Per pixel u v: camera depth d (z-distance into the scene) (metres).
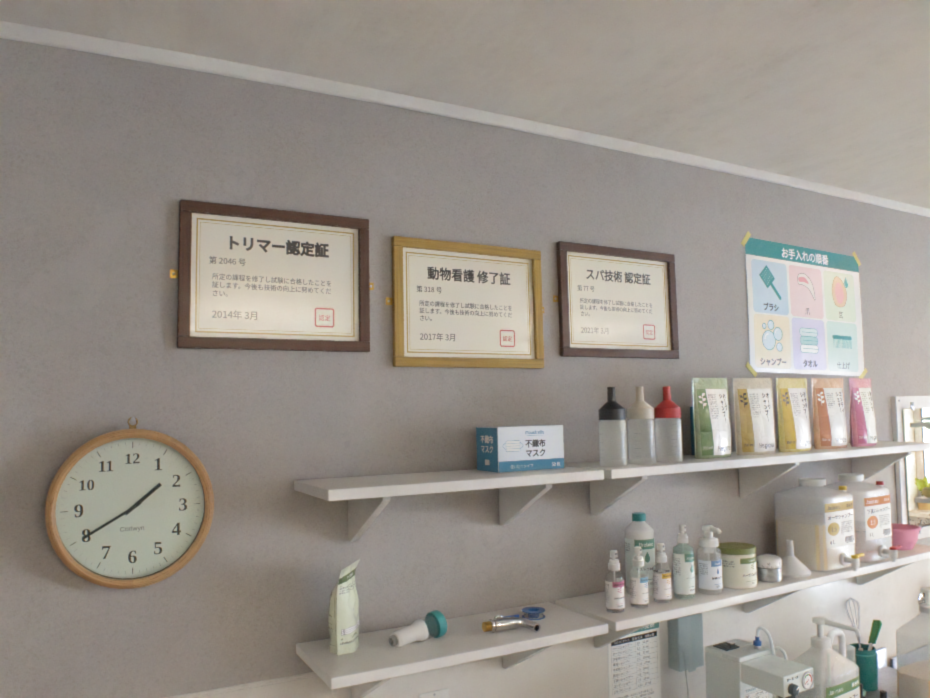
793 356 2.193
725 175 2.120
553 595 1.716
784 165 2.145
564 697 1.708
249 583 1.389
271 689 1.391
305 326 1.478
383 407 1.551
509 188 1.751
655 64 1.499
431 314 1.616
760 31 1.364
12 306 1.236
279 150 1.488
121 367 1.313
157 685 1.295
